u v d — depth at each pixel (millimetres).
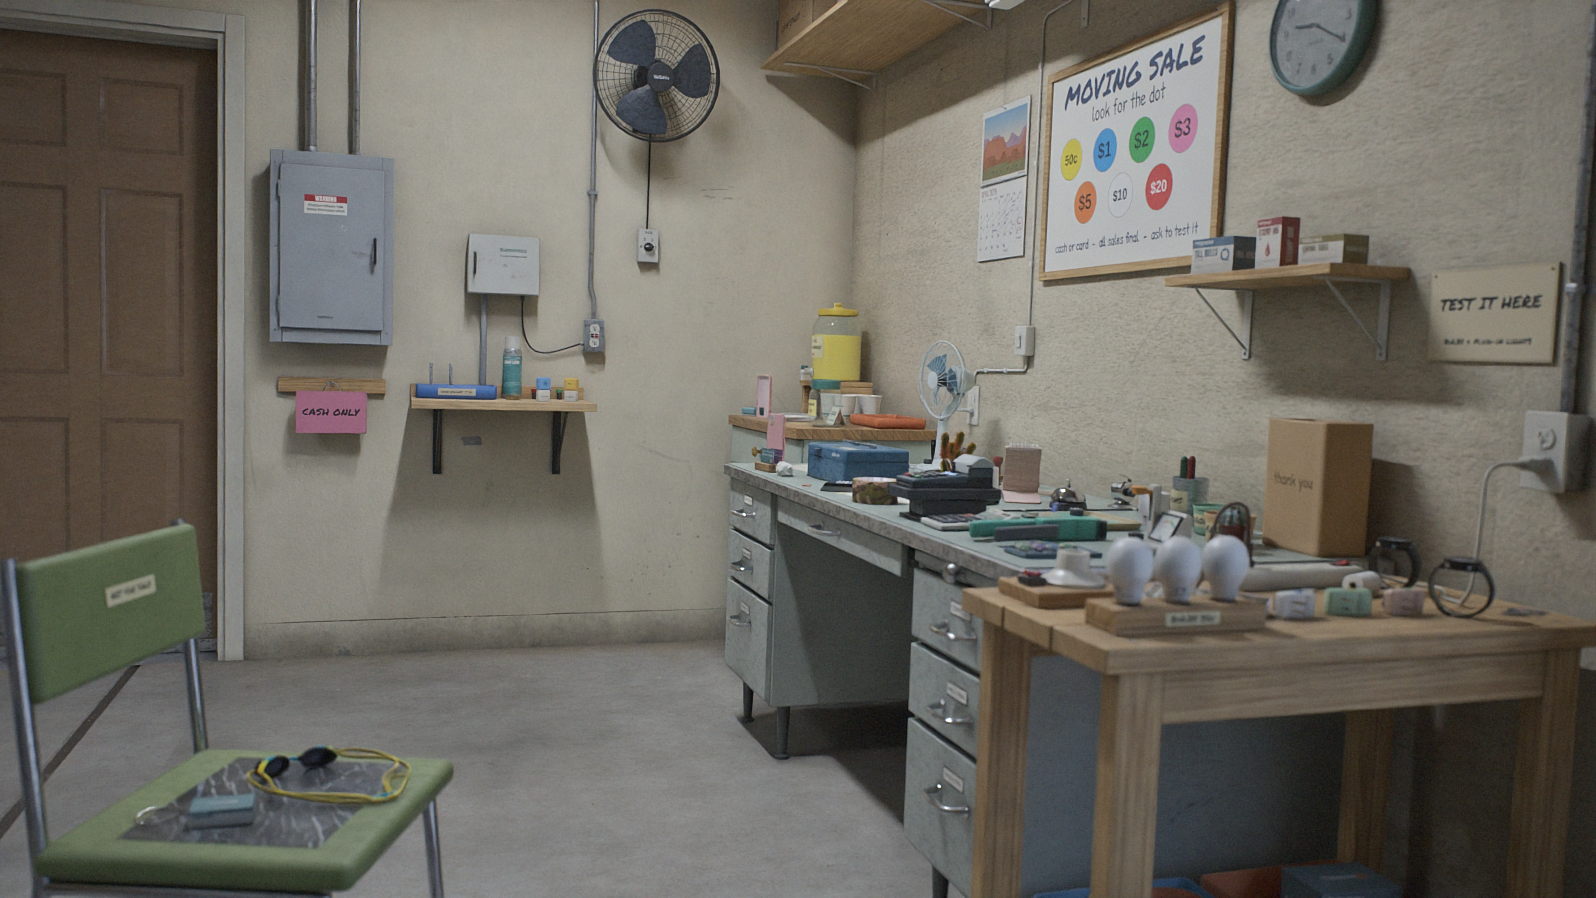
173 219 4014
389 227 4023
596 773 3084
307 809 1594
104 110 3928
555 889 2410
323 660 4099
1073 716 1926
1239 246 2333
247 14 3927
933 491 2370
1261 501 2419
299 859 1442
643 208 4375
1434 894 2007
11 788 2848
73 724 3334
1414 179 2062
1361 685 1561
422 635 4249
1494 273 1902
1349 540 2078
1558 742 1674
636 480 4444
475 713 3559
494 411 4267
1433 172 2024
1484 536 1922
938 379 3392
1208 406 2580
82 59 3890
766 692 3191
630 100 4154
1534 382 1840
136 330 4000
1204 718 1489
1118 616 1491
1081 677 1925
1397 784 2083
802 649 3209
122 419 4007
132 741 3209
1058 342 3170
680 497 4501
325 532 4123
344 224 3967
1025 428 3332
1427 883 2021
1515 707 1865
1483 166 1930
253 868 1432
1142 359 2811
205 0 3886
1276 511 2173
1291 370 2341
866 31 3867
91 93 3905
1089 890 1839
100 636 1552
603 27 4282
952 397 3415
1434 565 2014
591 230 4302
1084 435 3045
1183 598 1542
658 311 4421
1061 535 2162
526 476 4319
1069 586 1683
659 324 4426
